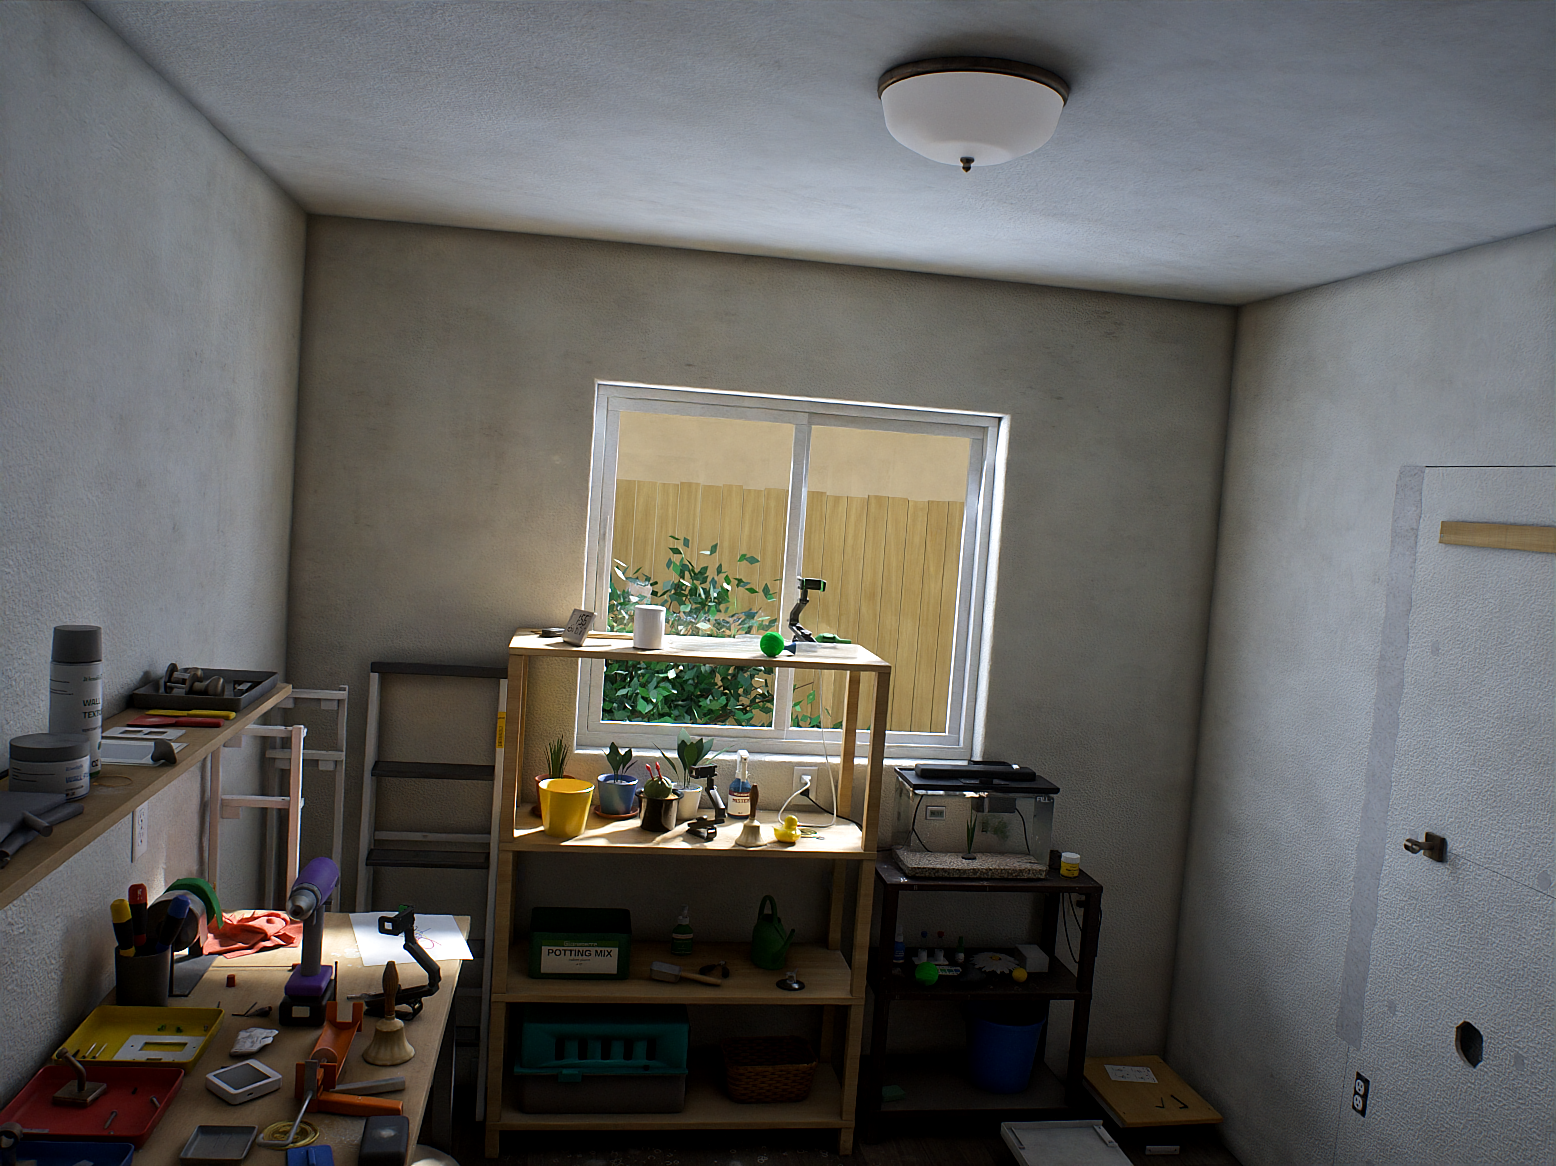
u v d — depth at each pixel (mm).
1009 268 3417
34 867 1327
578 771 3541
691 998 3233
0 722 1684
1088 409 3689
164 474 2308
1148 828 3827
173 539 2383
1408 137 1995
